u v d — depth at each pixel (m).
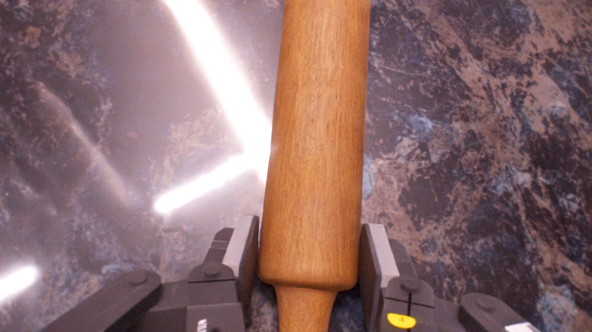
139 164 0.196
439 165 0.206
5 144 0.194
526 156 0.210
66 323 0.101
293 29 0.184
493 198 0.204
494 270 0.195
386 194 0.200
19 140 0.195
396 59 0.219
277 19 0.220
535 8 0.233
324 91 0.170
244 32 0.217
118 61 0.208
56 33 0.210
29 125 0.197
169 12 0.217
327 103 0.169
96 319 0.103
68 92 0.202
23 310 0.177
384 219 0.197
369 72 0.216
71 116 0.200
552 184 0.208
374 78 0.216
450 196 0.202
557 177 0.209
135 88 0.205
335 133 0.166
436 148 0.208
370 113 0.211
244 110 0.206
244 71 0.212
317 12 0.180
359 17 0.185
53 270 0.182
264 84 0.211
